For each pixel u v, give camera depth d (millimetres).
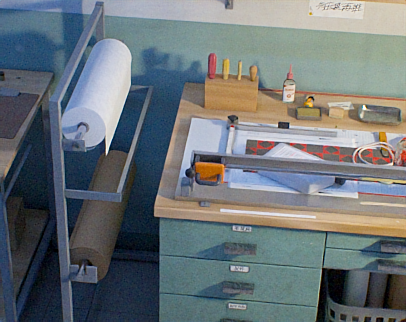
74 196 3162
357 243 3092
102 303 3978
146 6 3645
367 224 3039
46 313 3920
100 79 3275
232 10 3617
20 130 3454
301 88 3758
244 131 3451
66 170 4080
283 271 3184
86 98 3159
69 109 3124
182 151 3365
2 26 3752
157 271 4157
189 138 3403
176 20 3661
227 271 3208
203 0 3608
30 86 3724
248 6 3602
